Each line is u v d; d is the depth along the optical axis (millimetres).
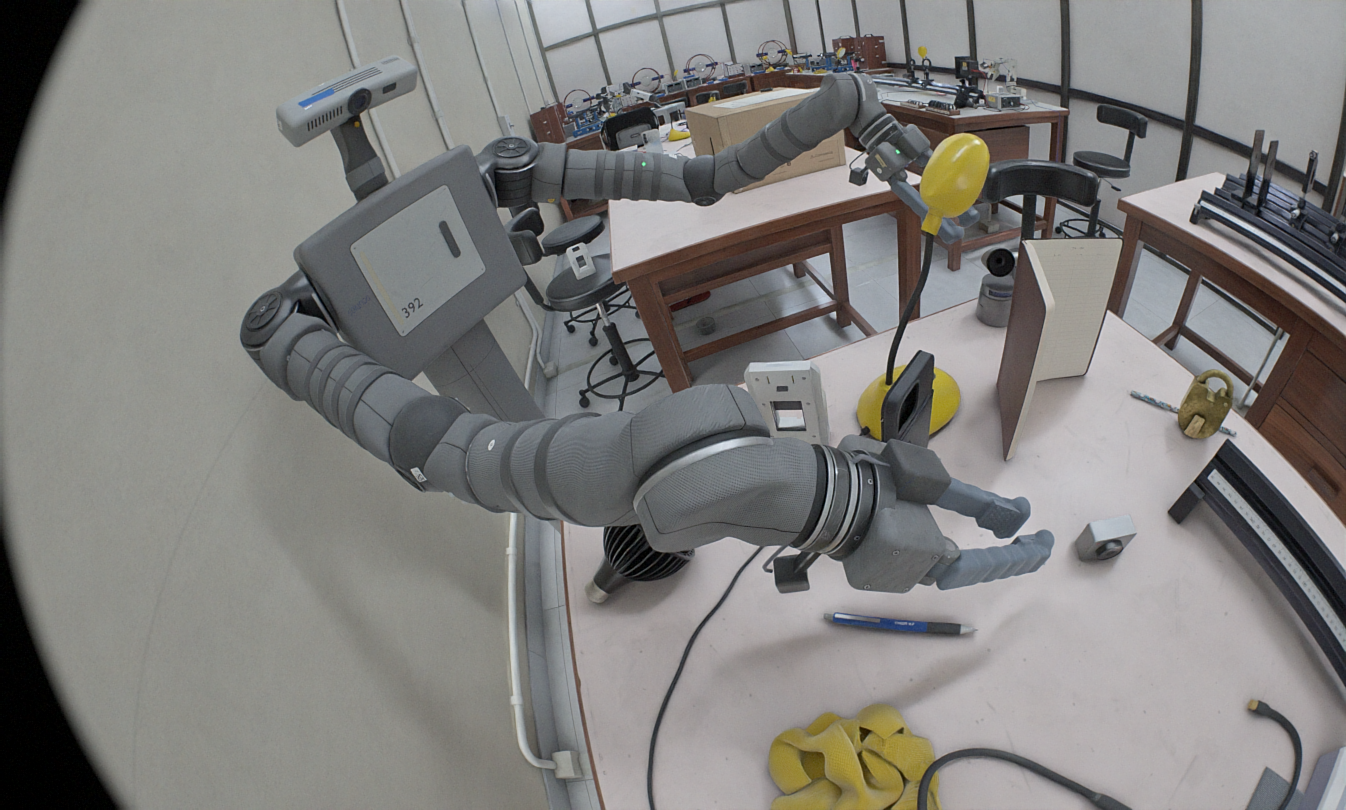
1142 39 1641
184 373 280
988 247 2580
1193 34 1296
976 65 1963
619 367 2241
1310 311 533
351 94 340
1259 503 279
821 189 1222
